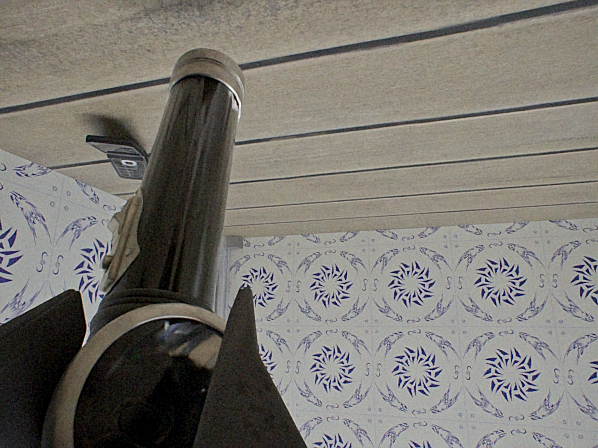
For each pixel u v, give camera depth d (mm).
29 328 76
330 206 603
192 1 207
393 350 710
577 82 279
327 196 552
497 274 691
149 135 364
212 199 134
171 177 130
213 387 57
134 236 117
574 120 334
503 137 366
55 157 414
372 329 728
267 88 288
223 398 53
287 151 400
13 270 399
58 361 84
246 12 215
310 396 731
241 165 438
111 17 219
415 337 705
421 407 675
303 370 745
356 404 705
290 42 239
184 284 111
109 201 538
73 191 478
